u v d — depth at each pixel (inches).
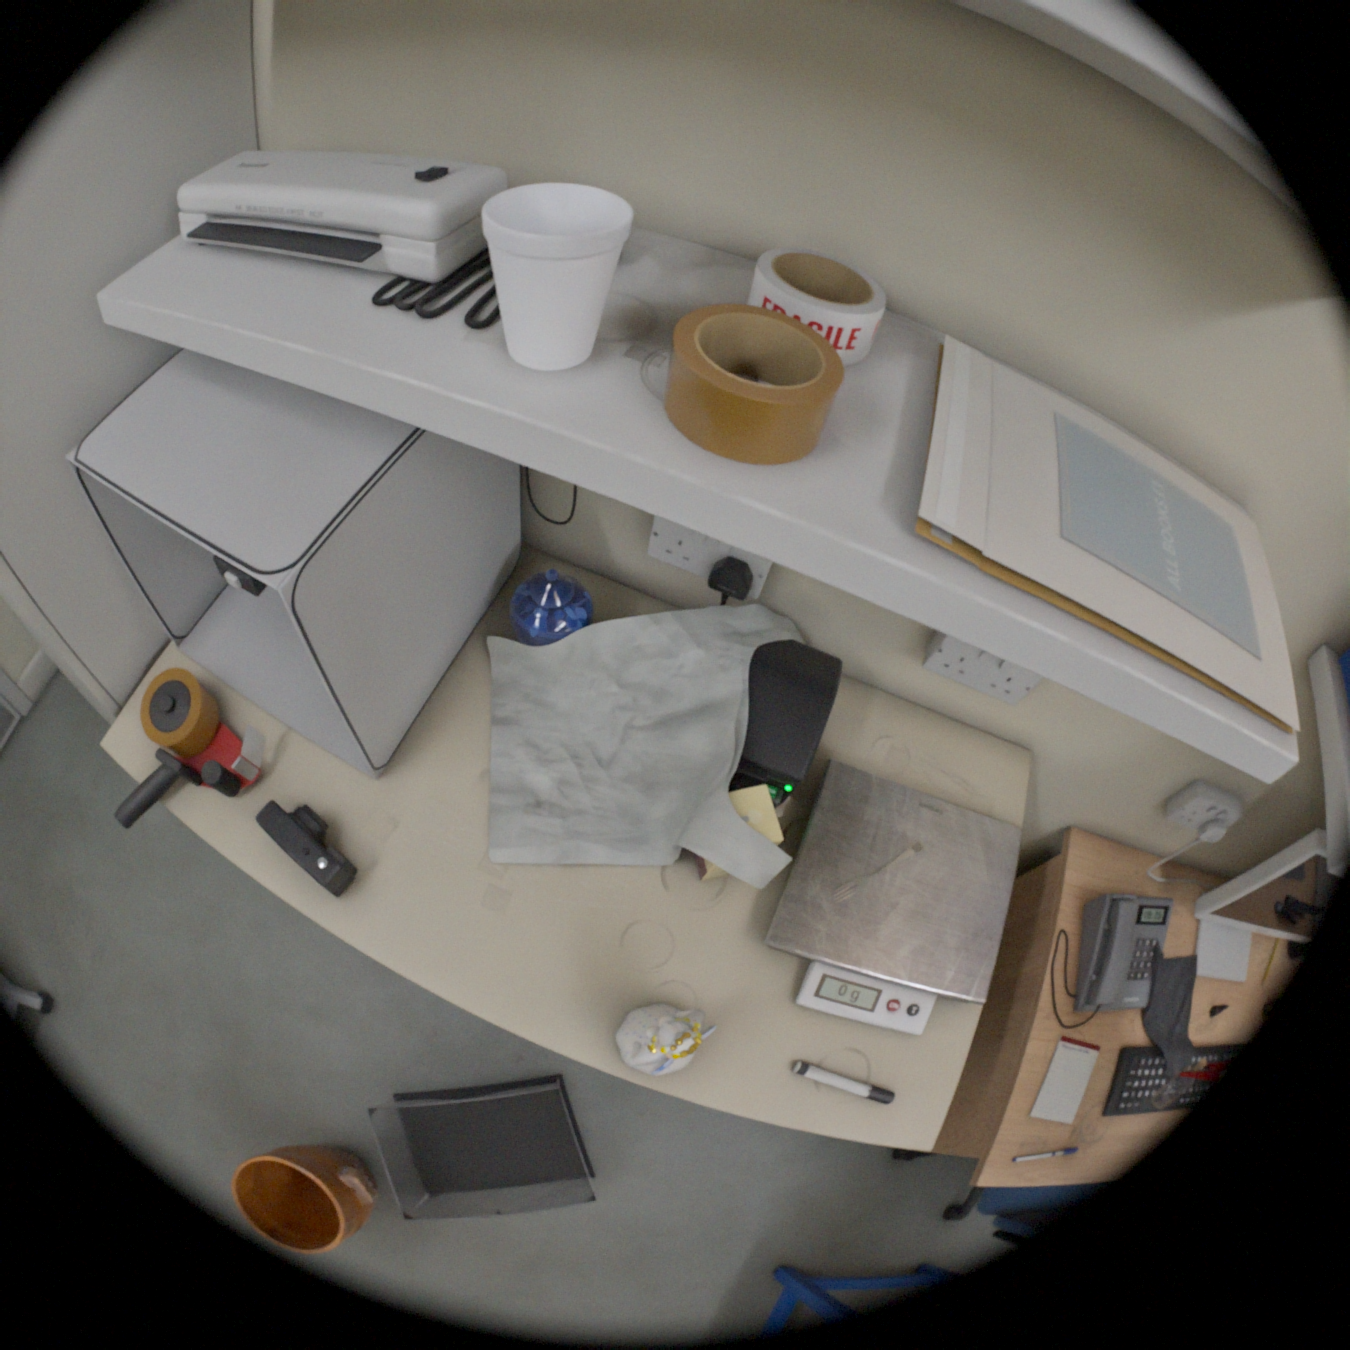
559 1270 36.68
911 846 29.89
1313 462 16.05
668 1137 47.35
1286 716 12.66
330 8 18.63
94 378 22.73
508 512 34.74
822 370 15.54
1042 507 15.67
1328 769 17.12
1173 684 13.60
